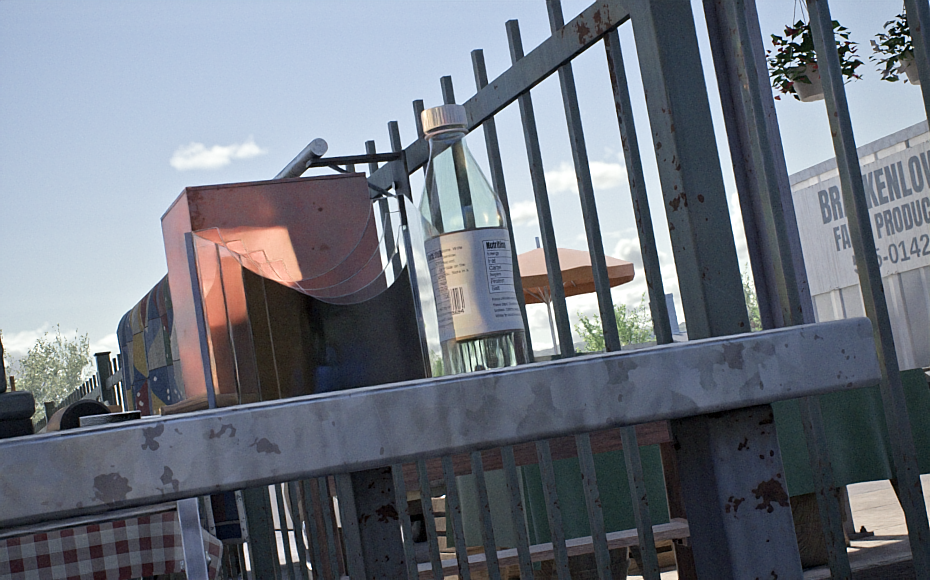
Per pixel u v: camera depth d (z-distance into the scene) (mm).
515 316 1054
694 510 749
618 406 667
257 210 1243
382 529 1311
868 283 1266
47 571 2799
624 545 3536
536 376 654
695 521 750
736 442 731
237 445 602
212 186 1233
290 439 610
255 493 3544
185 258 1257
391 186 2370
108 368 5680
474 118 2013
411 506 8032
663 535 3540
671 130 1495
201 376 1250
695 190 1488
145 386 3630
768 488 734
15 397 598
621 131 1644
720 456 727
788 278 1384
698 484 743
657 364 677
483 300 1042
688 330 1508
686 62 1508
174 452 593
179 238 1271
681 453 755
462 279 1044
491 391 646
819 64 1296
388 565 1308
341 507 2863
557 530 1936
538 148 1874
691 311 1498
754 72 1407
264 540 3534
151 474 588
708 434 729
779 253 1385
